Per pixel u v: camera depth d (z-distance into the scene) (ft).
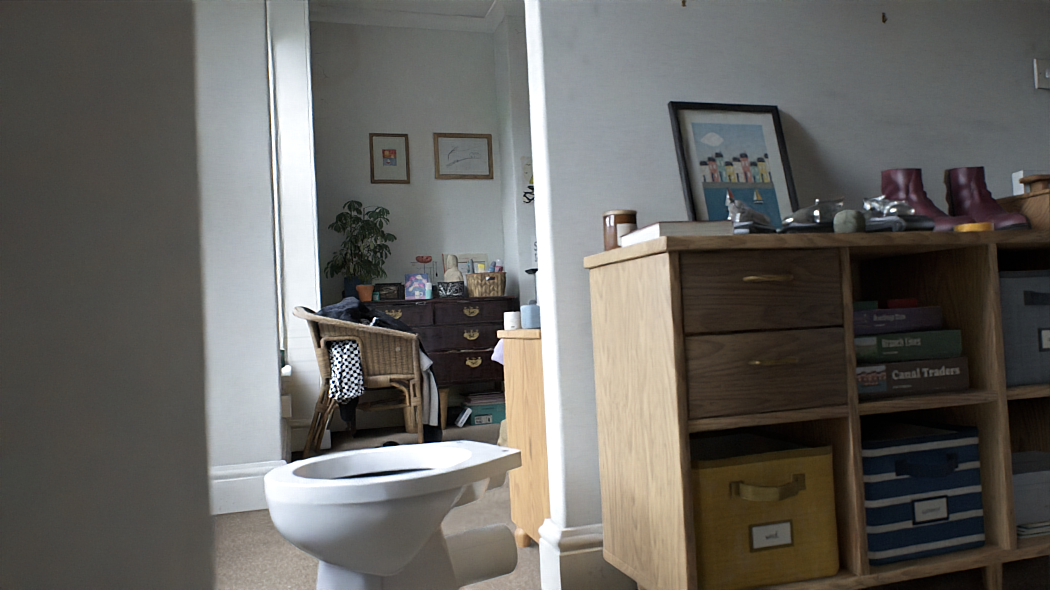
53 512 0.576
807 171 6.545
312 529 4.207
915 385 5.210
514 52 17.064
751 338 4.722
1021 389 5.335
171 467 1.120
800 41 6.585
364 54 17.157
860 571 4.877
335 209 16.817
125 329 0.849
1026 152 7.275
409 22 17.454
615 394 5.403
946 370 5.299
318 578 4.540
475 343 16.096
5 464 0.485
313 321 12.292
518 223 16.908
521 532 7.246
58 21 0.640
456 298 15.973
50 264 0.592
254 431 9.520
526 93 17.102
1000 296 5.442
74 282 0.656
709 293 4.651
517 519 7.164
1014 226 5.710
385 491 4.194
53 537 0.573
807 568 4.835
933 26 7.017
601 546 5.782
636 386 5.066
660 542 4.816
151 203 1.043
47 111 0.600
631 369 5.131
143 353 0.945
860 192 6.696
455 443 5.407
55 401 0.591
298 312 12.334
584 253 5.915
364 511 4.179
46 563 0.555
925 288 5.843
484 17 17.752
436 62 17.630
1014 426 6.540
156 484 0.997
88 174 0.717
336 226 15.880
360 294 15.633
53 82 0.619
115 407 0.787
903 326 5.298
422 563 4.656
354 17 17.085
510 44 17.046
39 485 0.547
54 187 0.610
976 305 5.414
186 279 1.363
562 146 5.902
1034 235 5.378
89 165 0.722
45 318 0.575
